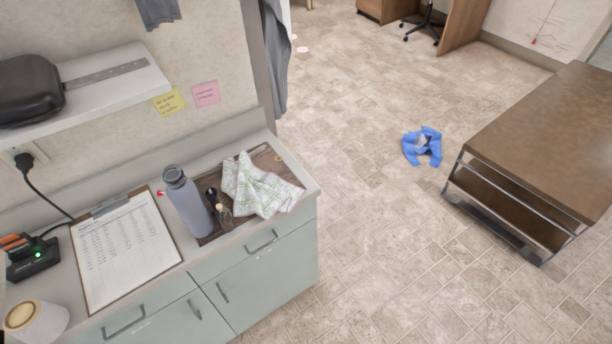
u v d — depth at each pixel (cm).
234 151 105.0
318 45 319.4
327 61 298.8
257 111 105.3
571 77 193.5
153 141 92.5
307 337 144.5
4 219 80.9
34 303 66.0
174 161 98.9
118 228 86.6
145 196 93.5
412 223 181.4
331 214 187.4
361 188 199.2
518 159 151.8
